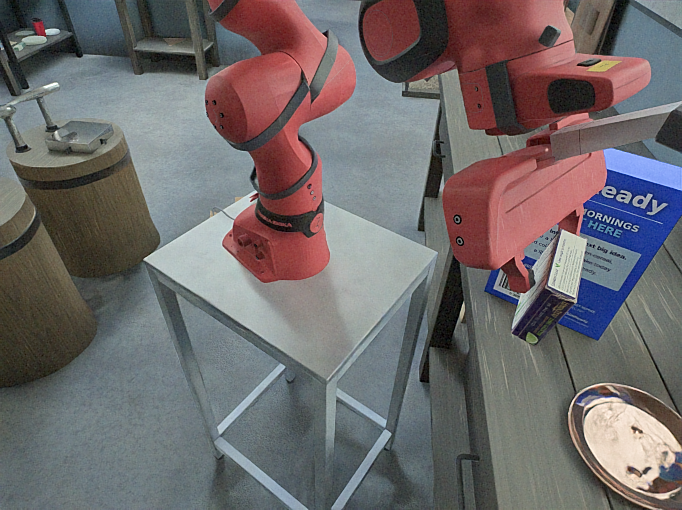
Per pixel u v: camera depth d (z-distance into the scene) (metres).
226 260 0.873
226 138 0.627
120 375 1.652
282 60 0.618
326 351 0.720
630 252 0.671
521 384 0.717
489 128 0.356
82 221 1.850
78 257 1.957
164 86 3.699
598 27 1.683
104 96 3.507
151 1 3.835
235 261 0.872
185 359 1.064
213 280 0.831
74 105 3.366
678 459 0.630
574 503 0.585
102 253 1.978
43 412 1.533
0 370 1.554
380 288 0.831
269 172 0.702
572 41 0.334
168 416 1.539
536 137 0.408
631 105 1.479
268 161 0.678
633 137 0.308
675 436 0.655
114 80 3.757
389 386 1.658
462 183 0.348
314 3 6.003
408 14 0.355
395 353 1.770
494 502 0.592
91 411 1.542
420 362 1.694
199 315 1.880
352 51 4.551
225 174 2.716
